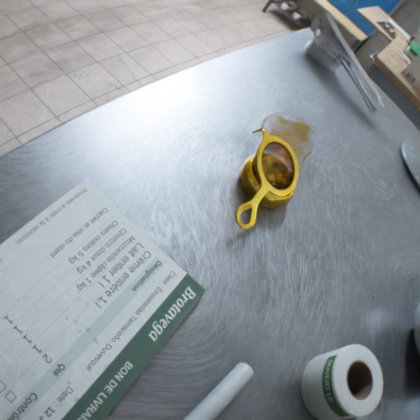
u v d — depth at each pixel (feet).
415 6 9.202
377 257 1.562
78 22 6.060
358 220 1.625
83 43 5.812
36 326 0.805
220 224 1.239
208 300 1.076
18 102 4.614
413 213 1.947
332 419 0.992
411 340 1.409
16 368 0.732
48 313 0.835
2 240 0.877
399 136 2.426
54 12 5.929
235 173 1.394
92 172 1.111
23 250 0.880
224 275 1.145
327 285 1.328
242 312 1.107
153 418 0.831
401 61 4.140
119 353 0.868
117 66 5.875
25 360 0.752
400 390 1.239
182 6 8.053
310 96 2.019
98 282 0.937
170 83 1.496
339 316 1.280
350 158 1.873
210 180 1.317
